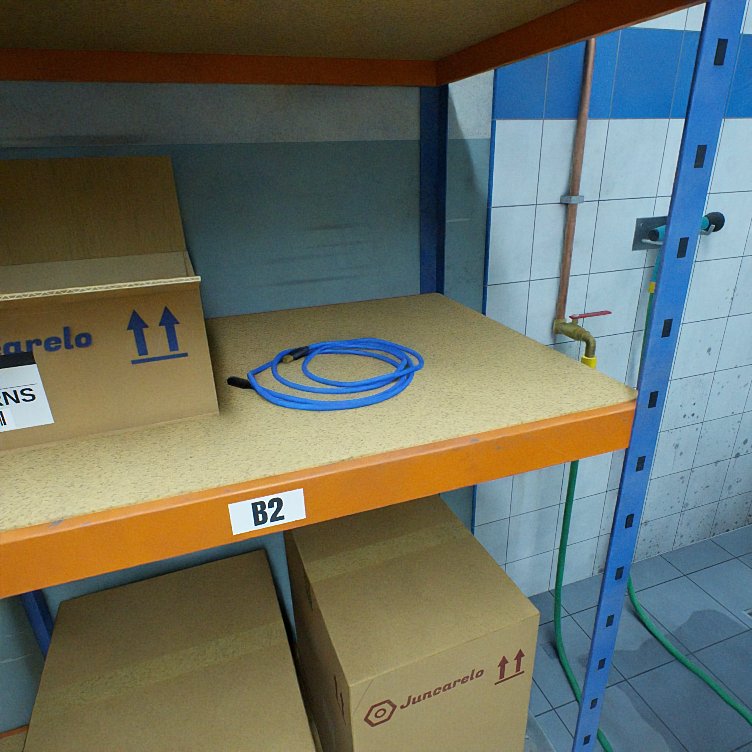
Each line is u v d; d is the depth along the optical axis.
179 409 0.515
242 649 0.808
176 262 0.685
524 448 0.496
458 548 0.831
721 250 1.219
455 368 0.635
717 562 1.542
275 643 0.816
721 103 0.427
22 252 0.622
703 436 1.446
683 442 1.426
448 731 0.726
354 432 0.492
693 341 1.297
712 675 1.210
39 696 0.745
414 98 0.875
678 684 1.192
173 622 0.860
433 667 0.664
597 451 0.532
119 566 0.399
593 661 0.665
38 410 0.468
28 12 0.522
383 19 0.589
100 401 0.485
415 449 0.463
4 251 0.615
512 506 1.293
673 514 1.530
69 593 0.989
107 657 0.802
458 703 0.712
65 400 0.473
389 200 0.923
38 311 0.441
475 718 0.740
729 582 1.469
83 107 0.732
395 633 0.685
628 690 1.183
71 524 0.379
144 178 0.646
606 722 1.117
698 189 0.451
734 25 0.405
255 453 0.461
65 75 0.696
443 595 0.742
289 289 0.920
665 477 1.455
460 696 0.708
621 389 0.564
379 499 0.460
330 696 0.769
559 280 1.097
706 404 1.401
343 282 0.949
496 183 0.971
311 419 0.519
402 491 0.466
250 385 0.583
